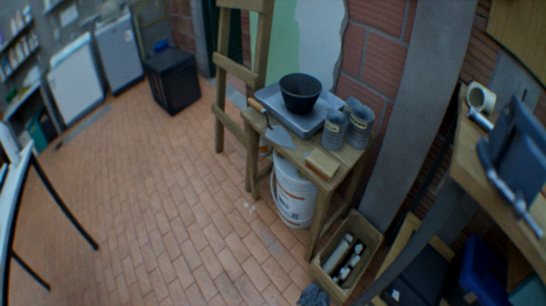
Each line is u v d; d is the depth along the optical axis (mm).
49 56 1470
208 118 1820
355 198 1161
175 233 1100
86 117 2036
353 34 770
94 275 843
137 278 897
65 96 1678
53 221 1004
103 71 2370
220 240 1090
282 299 897
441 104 524
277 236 1113
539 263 98
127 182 1330
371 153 953
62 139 1754
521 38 214
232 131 1202
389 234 1039
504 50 295
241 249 1061
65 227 1000
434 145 664
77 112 1921
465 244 563
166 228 1116
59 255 846
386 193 870
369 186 943
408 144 692
